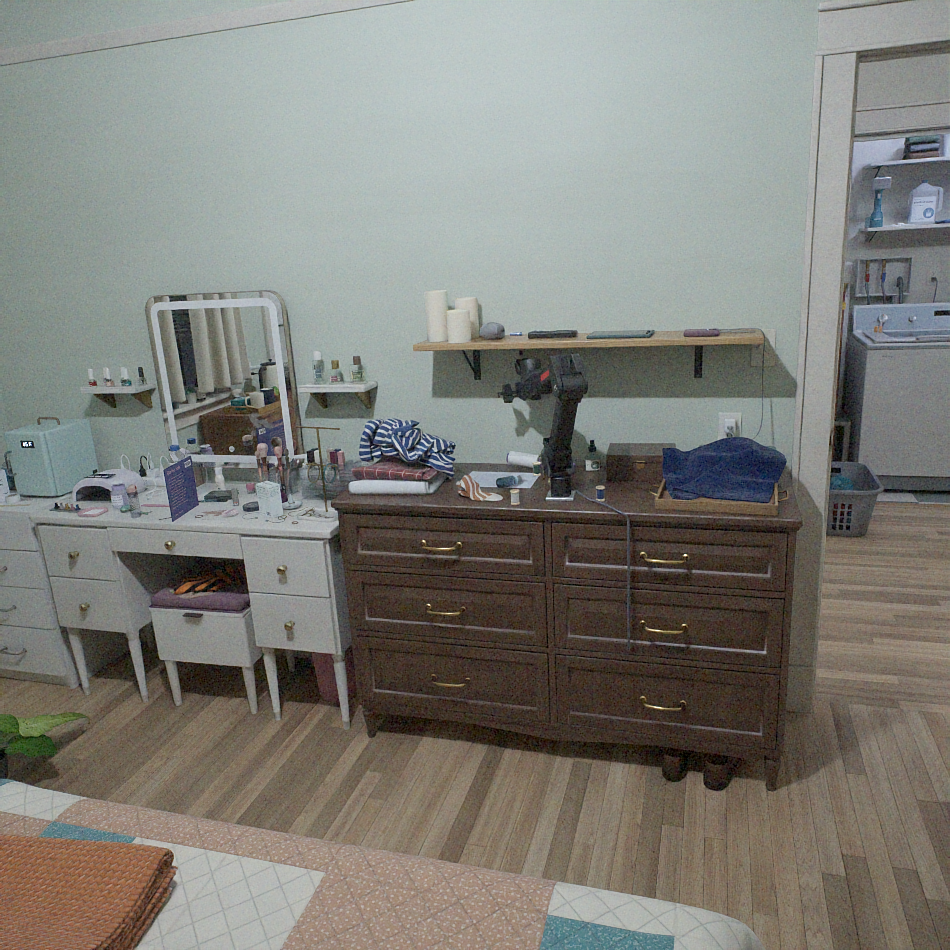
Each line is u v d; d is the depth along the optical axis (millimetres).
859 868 2036
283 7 2541
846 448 4956
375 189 2646
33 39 2850
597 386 2619
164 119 2792
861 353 4796
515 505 2308
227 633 2795
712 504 2145
